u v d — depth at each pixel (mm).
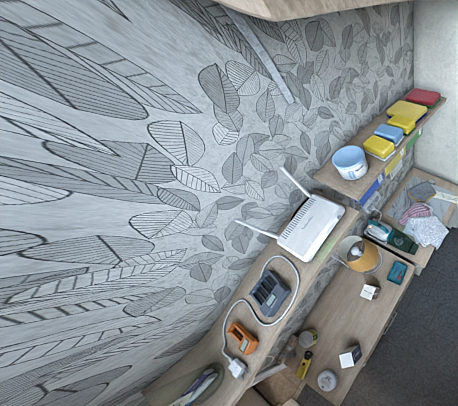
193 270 245
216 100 188
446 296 1580
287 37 219
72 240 165
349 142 516
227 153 233
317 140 414
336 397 621
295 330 708
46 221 157
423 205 988
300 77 280
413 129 537
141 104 156
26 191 149
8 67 135
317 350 703
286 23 210
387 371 1303
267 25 197
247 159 273
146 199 177
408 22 425
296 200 444
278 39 211
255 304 342
